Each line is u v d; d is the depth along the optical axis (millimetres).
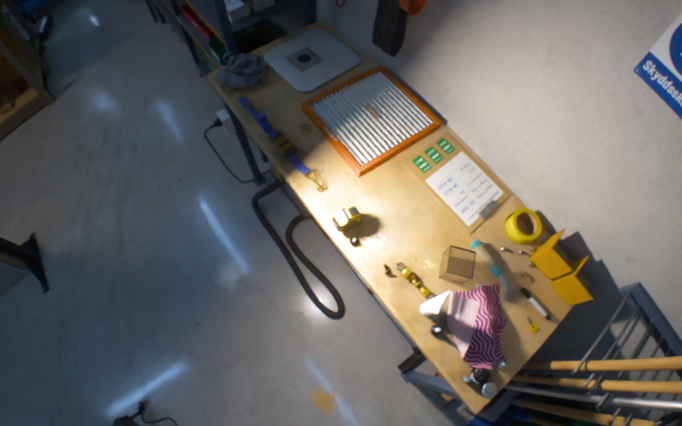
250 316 1727
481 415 1321
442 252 956
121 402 1496
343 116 1118
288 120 1131
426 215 1001
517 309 889
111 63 2513
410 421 1524
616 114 590
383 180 1045
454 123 1101
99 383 1526
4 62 2098
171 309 1723
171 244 1873
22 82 2238
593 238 830
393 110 1133
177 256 1845
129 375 1561
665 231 606
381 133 1081
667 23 394
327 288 1772
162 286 1772
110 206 1961
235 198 1999
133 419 1465
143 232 1897
